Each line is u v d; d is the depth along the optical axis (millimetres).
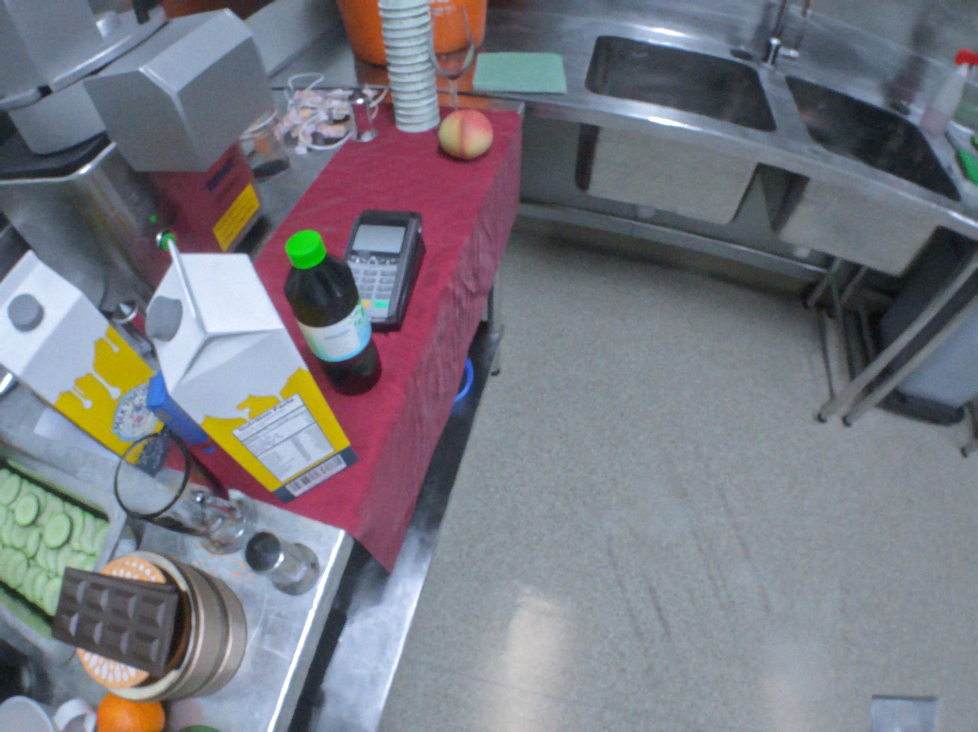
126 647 292
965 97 863
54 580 413
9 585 406
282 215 714
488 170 742
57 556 427
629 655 1160
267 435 382
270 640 411
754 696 1068
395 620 1036
